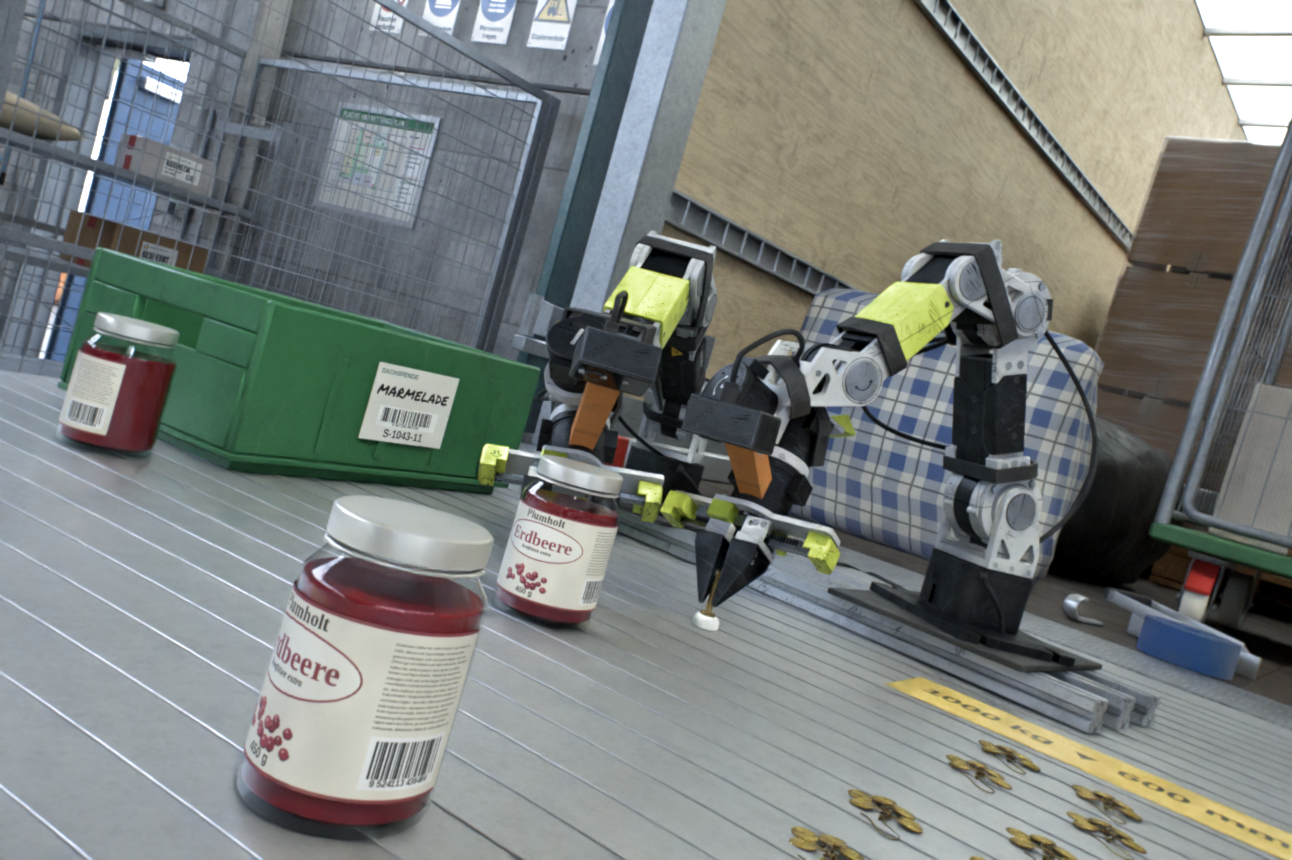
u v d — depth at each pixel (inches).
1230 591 100.40
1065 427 81.58
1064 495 82.23
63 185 248.92
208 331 43.57
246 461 42.54
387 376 46.78
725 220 97.36
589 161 91.13
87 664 21.01
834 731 29.99
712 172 95.42
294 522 36.86
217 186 203.56
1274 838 32.91
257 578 29.25
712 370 103.32
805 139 106.33
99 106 250.94
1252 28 199.11
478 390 51.47
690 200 92.36
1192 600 82.25
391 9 139.08
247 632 24.72
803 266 112.05
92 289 48.06
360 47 196.19
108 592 25.10
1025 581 44.35
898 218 126.87
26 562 25.97
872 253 123.89
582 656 30.14
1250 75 219.37
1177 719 47.48
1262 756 44.92
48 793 16.16
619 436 86.35
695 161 93.06
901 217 127.43
